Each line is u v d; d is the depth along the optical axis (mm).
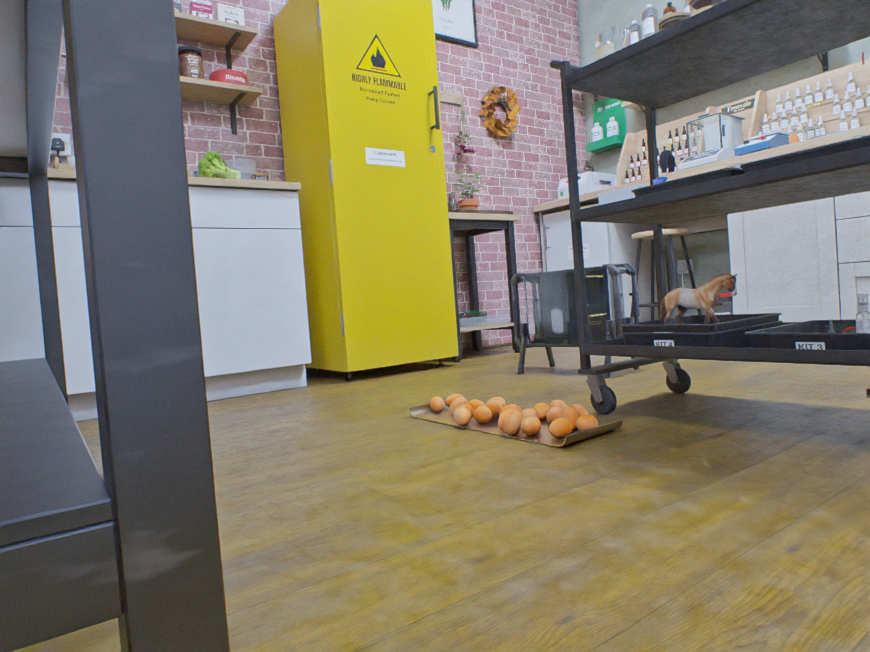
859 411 1311
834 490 850
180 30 2533
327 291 2573
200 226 2187
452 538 787
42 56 1018
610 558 693
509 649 529
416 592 647
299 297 2411
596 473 1018
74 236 1948
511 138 3790
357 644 555
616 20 3942
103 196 290
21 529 268
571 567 678
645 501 868
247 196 2293
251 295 2295
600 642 529
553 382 2078
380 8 2604
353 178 2508
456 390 2062
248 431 1610
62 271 1926
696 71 1419
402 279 2644
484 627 568
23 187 1867
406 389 2175
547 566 685
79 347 1950
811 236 2577
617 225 3467
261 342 2314
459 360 2986
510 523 824
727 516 789
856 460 976
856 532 708
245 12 2785
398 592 650
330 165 2445
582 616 574
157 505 301
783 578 615
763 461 1011
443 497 954
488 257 3653
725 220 3396
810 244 2582
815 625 527
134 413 296
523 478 1021
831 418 1268
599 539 748
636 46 1288
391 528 838
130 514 294
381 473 1116
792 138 2604
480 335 3522
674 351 1272
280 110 2848
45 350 1788
